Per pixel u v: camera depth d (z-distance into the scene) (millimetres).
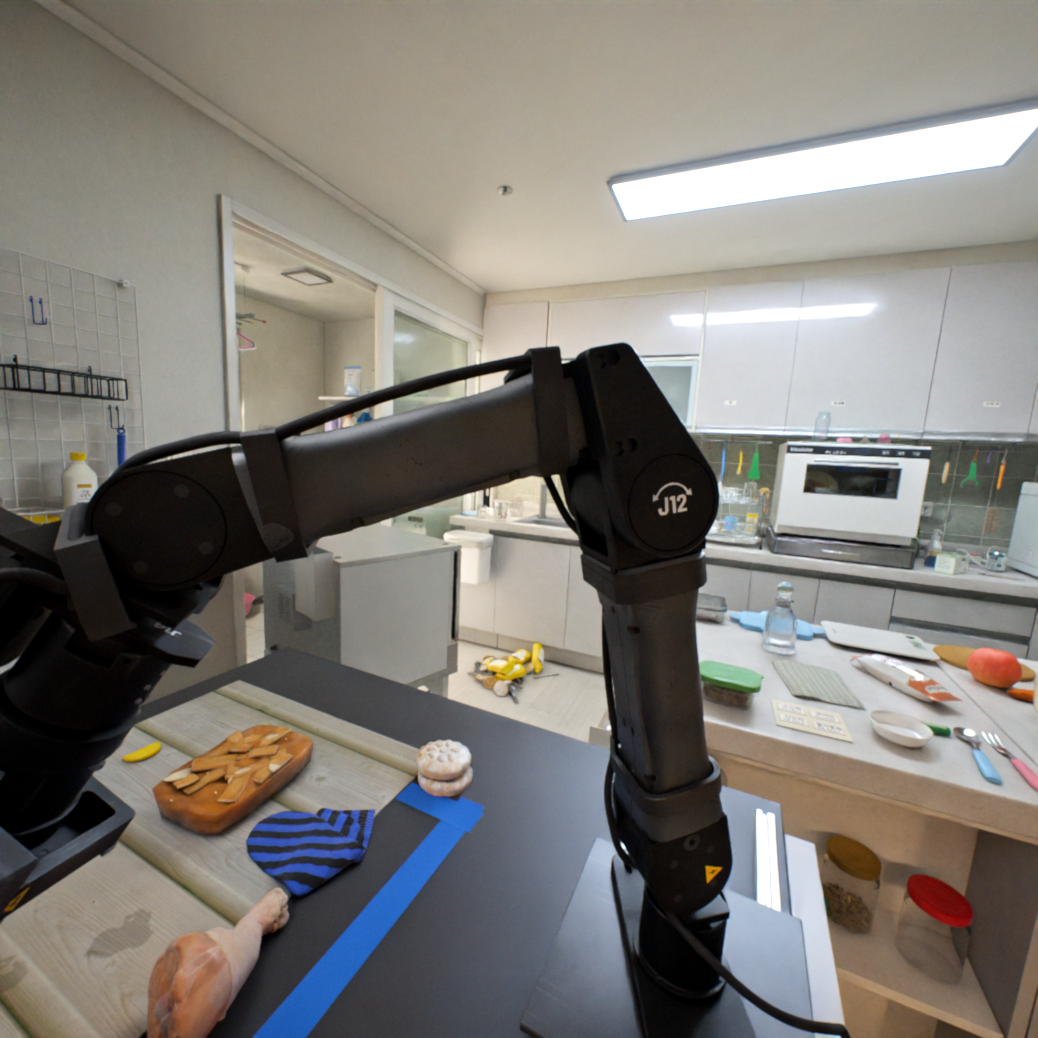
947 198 1845
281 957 393
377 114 1537
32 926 404
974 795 682
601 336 2941
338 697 796
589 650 2828
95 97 1282
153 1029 327
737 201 1898
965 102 1363
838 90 1343
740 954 388
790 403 2568
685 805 312
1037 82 1281
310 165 1842
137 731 674
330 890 454
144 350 1449
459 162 1773
